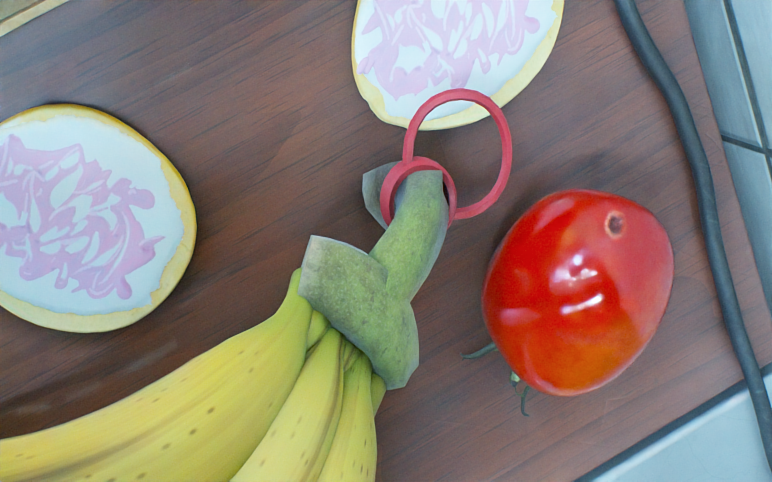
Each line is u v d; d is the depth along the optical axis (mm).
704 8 408
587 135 378
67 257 338
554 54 370
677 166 388
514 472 396
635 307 322
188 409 266
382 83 350
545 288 328
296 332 296
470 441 390
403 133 363
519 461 396
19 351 348
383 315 308
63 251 337
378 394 315
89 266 340
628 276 321
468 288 379
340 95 356
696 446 412
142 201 340
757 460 419
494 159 372
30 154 330
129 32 337
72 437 262
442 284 376
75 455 257
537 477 399
